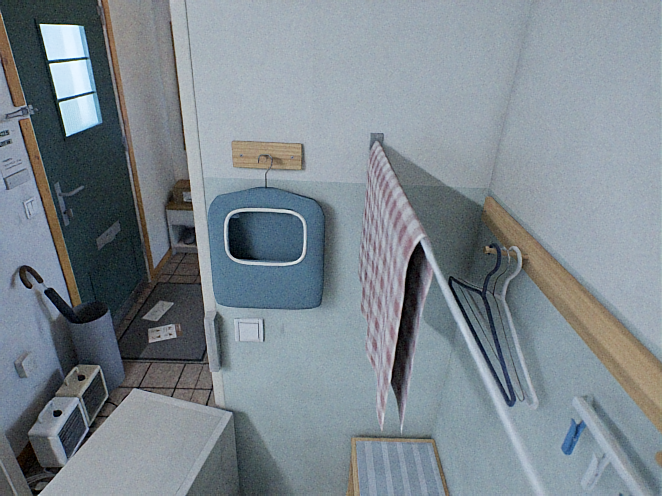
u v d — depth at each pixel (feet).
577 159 2.195
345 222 3.462
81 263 7.727
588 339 1.976
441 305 3.857
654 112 1.697
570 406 2.181
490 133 3.136
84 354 7.123
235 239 3.481
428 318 3.924
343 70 2.926
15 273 6.026
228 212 3.198
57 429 5.974
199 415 4.191
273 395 4.365
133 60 9.514
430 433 4.656
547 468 2.372
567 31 2.327
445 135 3.140
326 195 3.351
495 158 3.225
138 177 9.991
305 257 3.320
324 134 3.128
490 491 3.107
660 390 1.557
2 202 5.731
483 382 3.305
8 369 5.955
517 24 2.804
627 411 1.785
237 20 2.778
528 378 2.354
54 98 6.760
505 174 3.043
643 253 1.728
